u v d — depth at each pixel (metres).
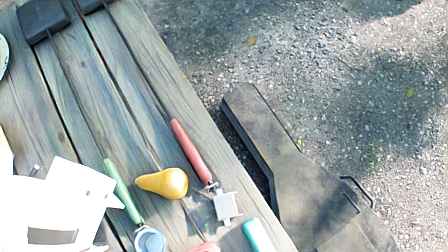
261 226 0.751
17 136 0.835
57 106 0.867
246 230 0.746
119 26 0.947
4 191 0.197
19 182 0.227
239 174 0.813
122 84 0.886
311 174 1.433
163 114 0.860
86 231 0.320
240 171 0.815
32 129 0.842
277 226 0.774
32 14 0.911
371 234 1.350
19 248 0.200
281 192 1.408
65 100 0.870
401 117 1.667
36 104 0.866
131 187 0.799
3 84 0.885
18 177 0.238
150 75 0.895
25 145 0.828
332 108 1.678
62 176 0.292
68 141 0.834
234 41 1.798
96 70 0.900
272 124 1.504
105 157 0.774
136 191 0.796
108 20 0.954
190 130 0.847
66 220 0.253
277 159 1.454
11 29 0.947
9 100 0.869
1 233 0.182
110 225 0.776
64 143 0.831
